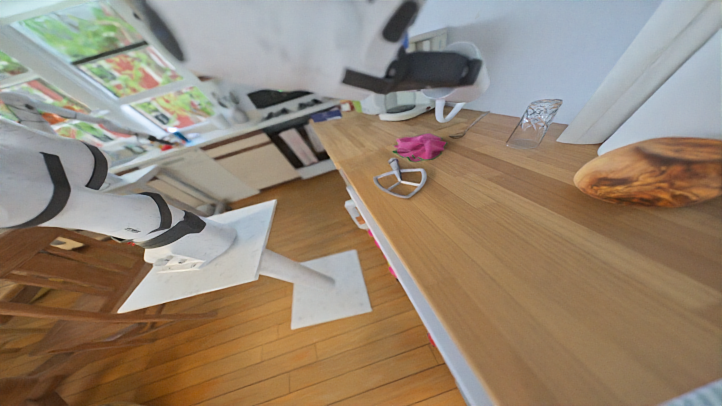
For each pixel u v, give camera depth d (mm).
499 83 537
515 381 153
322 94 189
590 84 377
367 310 930
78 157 290
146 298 398
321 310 984
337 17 133
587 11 334
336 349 842
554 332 170
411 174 431
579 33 355
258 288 1199
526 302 193
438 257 254
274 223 1718
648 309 168
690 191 197
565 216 258
